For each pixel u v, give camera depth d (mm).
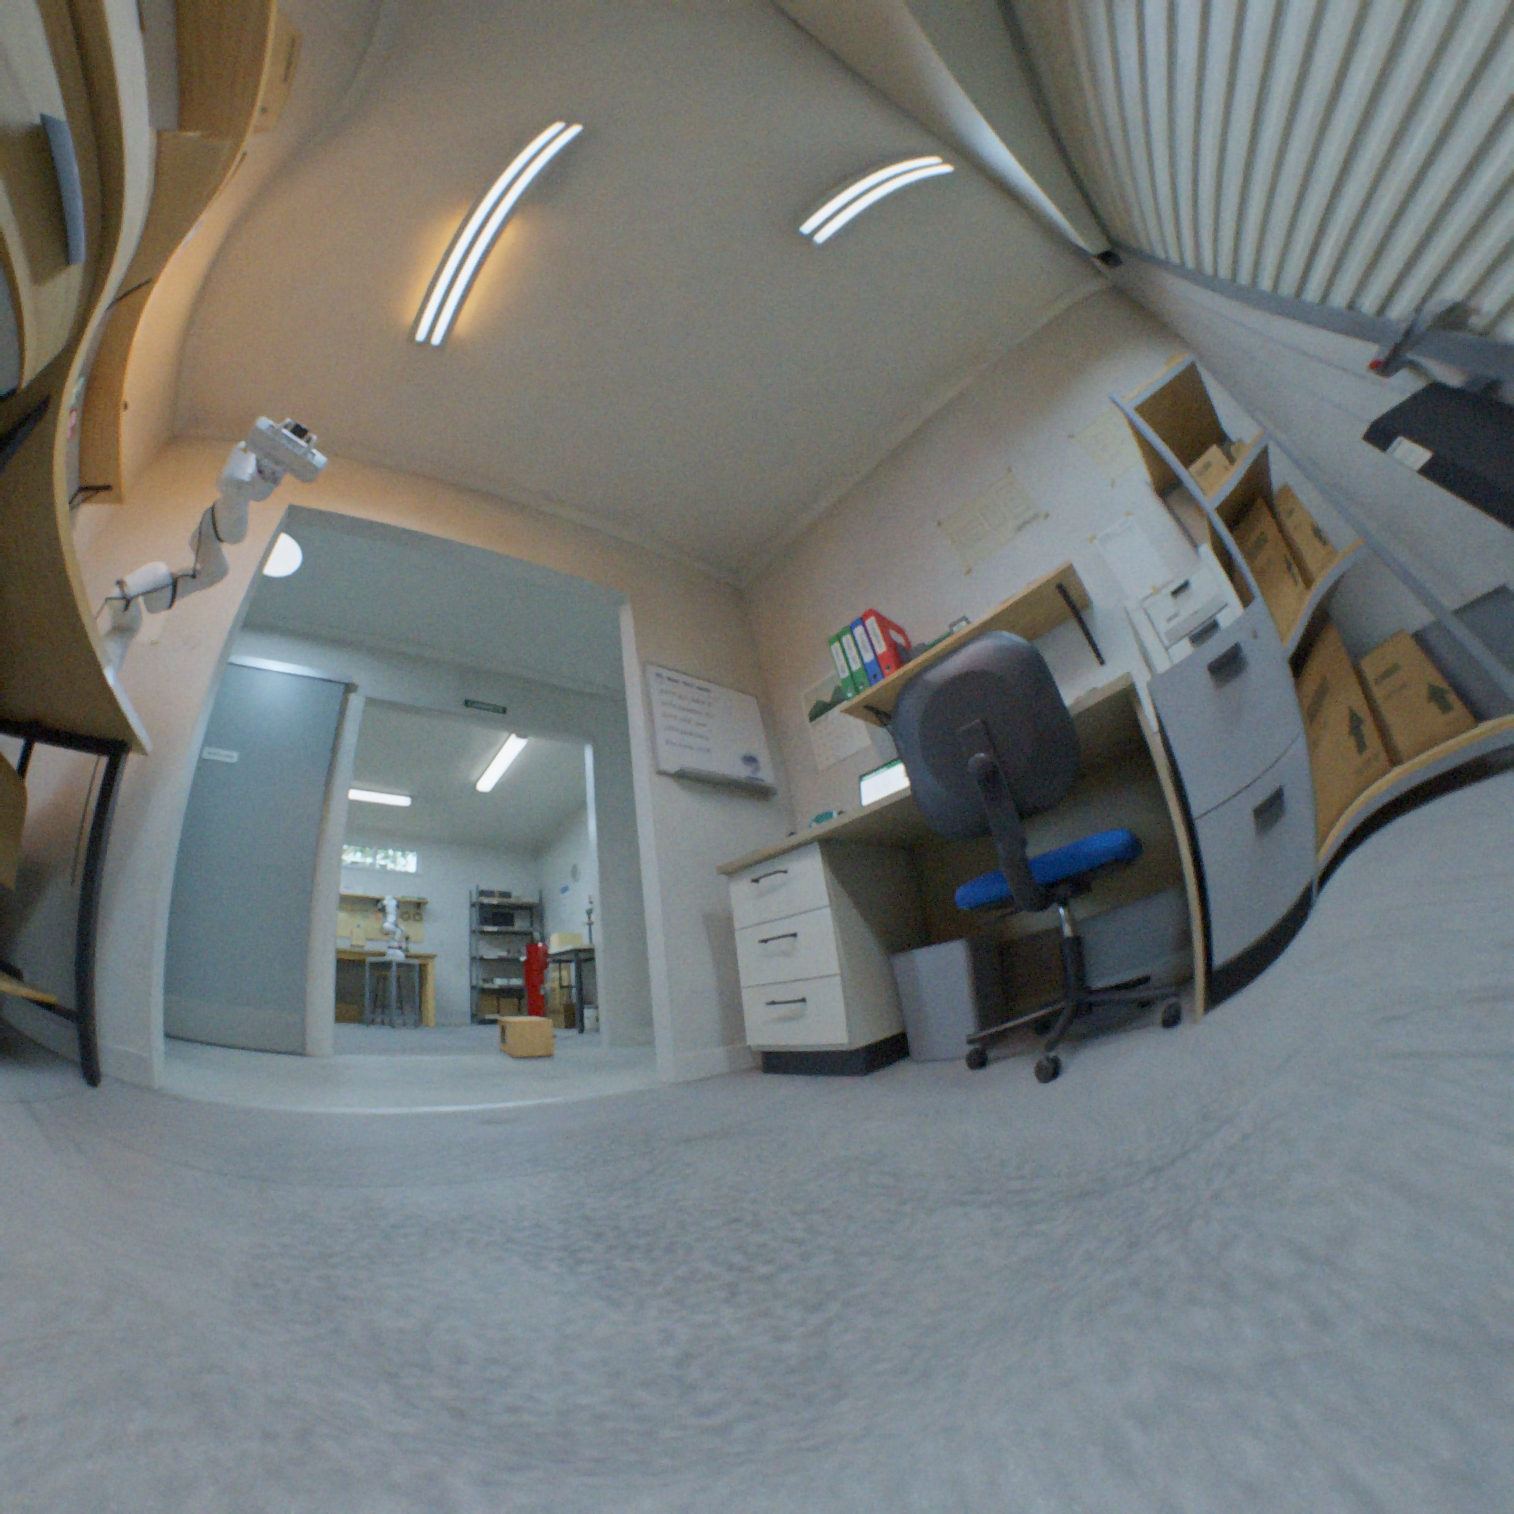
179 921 1925
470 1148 873
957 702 961
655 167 805
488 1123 1092
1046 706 791
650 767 2019
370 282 1143
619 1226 516
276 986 2085
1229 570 605
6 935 611
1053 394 1162
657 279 1318
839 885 1439
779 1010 1469
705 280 1317
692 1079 1571
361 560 2501
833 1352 185
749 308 1425
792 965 1462
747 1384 166
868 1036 1274
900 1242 343
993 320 1191
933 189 508
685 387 1786
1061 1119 475
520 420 1888
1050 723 784
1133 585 1040
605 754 3727
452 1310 290
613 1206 586
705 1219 516
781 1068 1482
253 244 664
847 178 686
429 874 6592
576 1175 726
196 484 1419
